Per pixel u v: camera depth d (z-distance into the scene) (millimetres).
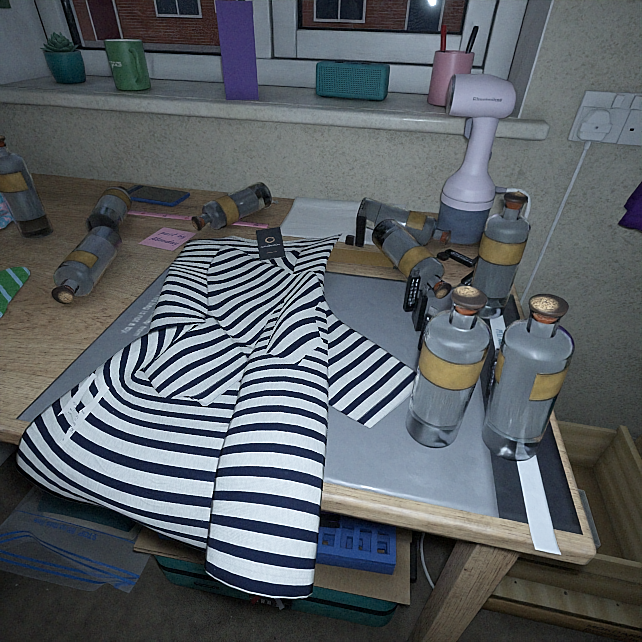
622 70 721
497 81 627
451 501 374
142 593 962
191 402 452
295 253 698
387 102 897
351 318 588
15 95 933
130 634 899
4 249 730
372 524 823
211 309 561
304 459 373
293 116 837
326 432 412
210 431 415
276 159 943
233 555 342
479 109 636
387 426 439
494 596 945
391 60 970
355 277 677
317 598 847
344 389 472
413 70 963
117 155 1020
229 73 853
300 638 900
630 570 837
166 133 960
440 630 594
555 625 924
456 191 724
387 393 468
